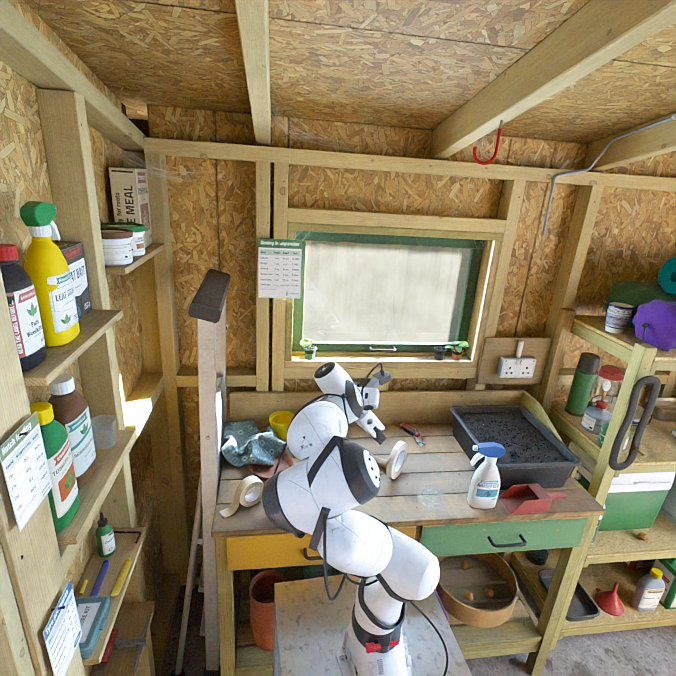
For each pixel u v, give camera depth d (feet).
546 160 5.284
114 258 3.543
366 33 2.974
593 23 2.480
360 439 5.556
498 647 5.372
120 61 3.550
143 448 5.384
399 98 4.109
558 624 5.797
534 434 5.370
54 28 3.067
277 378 5.540
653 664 5.879
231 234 5.078
